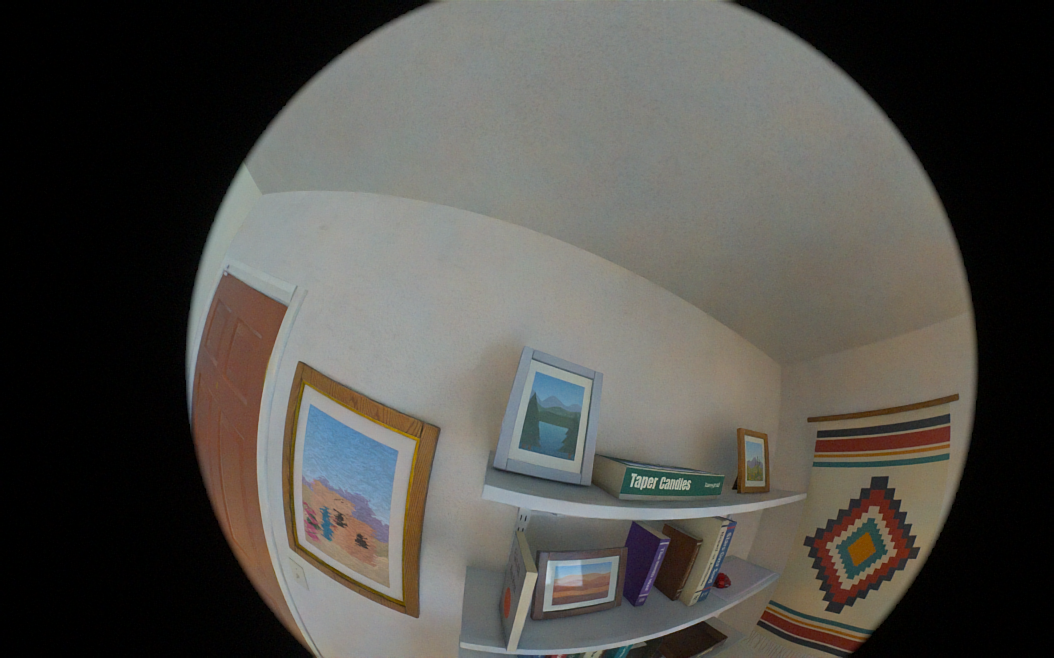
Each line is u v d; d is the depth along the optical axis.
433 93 0.183
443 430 0.441
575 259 0.615
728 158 0.261
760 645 0.289
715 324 0.760
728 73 0.107
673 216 0.440
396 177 0.392
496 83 0.191
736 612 0.517
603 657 0.276
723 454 0.678
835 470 0.484
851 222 0.210
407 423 0.392
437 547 0.376
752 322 0.701
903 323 0.271
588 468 0.359
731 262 0.503
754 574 0.429
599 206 0.470
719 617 0.565
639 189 0.399
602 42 0.112
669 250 0.545
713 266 0.542
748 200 0.324
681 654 0.303
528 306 0.550
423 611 0.300
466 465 0.444
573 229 0.561
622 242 0.567
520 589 0.208
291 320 0.301
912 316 0.221
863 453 0.394
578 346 0.574
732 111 0.171
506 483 0.257
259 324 0.243
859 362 0.502
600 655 0.277
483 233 0.542
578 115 0.261
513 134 0.309
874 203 0.131
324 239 0.364
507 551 0.428
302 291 0.320
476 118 0.264
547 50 0.131
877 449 0.339
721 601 0.326
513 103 0.238
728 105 0.164
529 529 0.457
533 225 0.571
